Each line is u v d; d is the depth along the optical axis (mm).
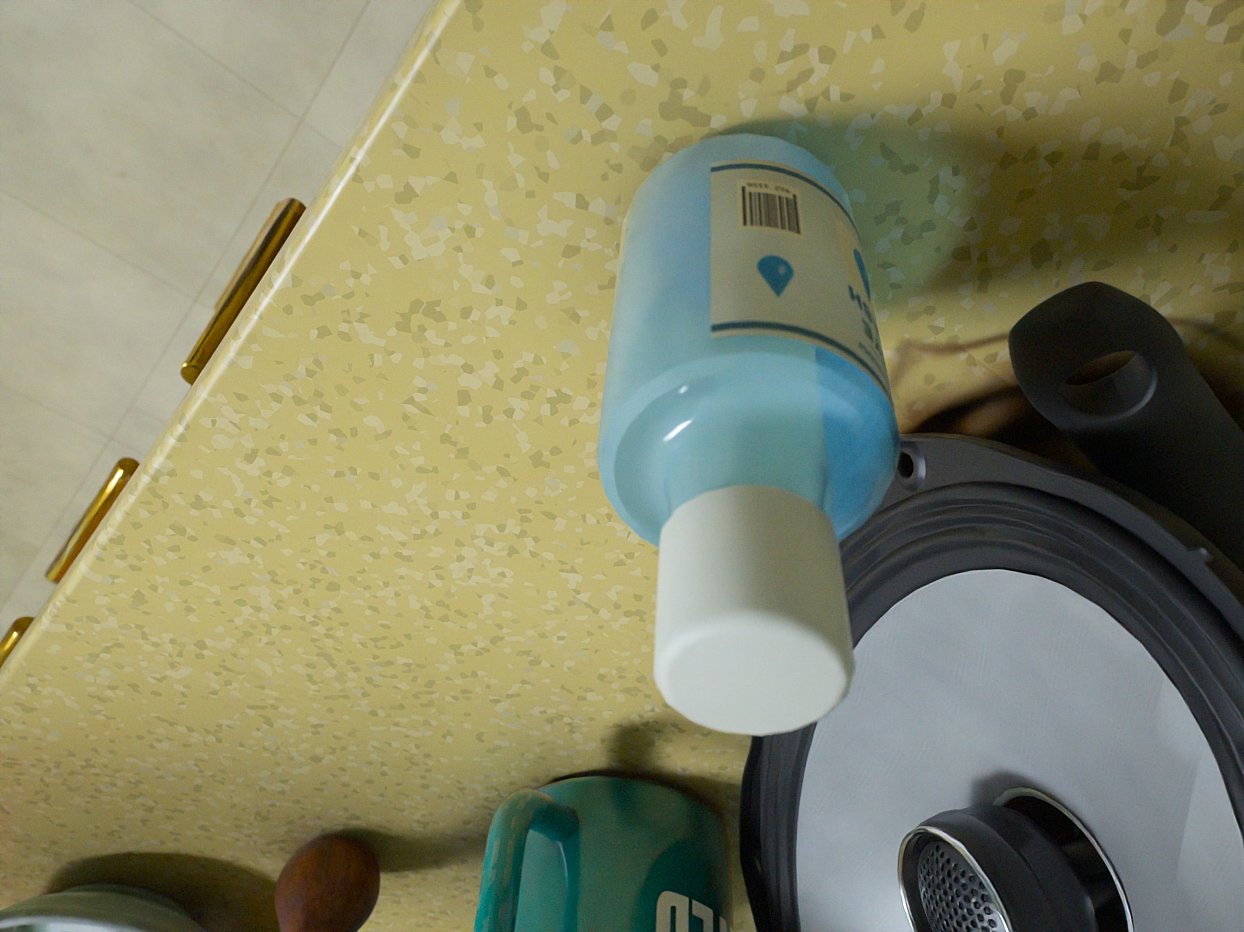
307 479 250
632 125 185
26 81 1143
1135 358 182
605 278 206
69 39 1109
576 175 192
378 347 221
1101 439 184
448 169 192
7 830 376
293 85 1124
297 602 283
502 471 245
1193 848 175
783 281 145
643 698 306
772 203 161
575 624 284
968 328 211
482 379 226
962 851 224
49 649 302
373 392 230
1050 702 207
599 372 223
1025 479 186
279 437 241
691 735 319
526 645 291
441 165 192
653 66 177
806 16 171
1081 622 182
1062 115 181
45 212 1249
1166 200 190
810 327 139
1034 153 185
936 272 202
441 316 215
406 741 329
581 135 186
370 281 210
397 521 259
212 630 293
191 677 309
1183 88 177
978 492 194
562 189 194
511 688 306
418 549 266
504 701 311
